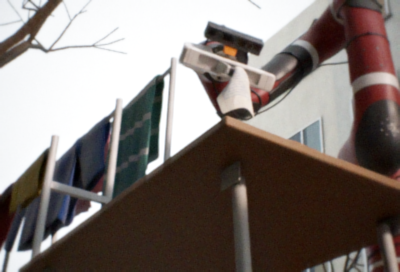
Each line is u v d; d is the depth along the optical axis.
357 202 1.005
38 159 1.741
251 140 0.851
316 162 0.896
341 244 1.165
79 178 2.075
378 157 1.382
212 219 1.091
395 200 0.992
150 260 1.290
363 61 1.473
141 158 1.977
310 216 1.061
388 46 1.509
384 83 1.433
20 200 1.752
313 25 1.718
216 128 0.837
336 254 1.211
